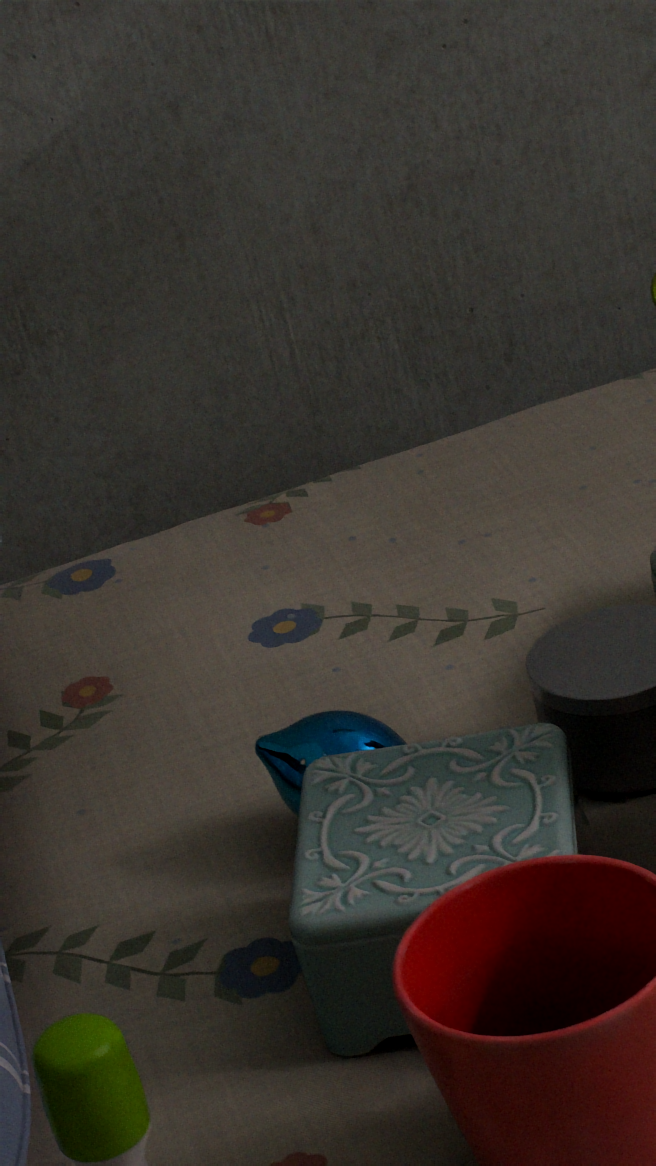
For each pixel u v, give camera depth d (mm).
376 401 1602
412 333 1590
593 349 1630
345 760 1087
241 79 1492
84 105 1473
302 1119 997
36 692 1348
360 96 1517
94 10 1452
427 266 1574
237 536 1458
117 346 1539
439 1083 903
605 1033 859
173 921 1136
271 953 1097
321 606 1363
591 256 1603
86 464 1565
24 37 1447
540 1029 967
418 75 1522
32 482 1559
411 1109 989
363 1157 971
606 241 1601
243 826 1191
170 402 1563
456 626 1312
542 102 1551
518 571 1349
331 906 996
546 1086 868
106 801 1237
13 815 1246
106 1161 795
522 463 1459
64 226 1499
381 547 1405
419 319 1587
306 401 1589
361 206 1546
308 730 1137
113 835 1209
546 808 1024
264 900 1134
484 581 1346
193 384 1563
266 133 1510
